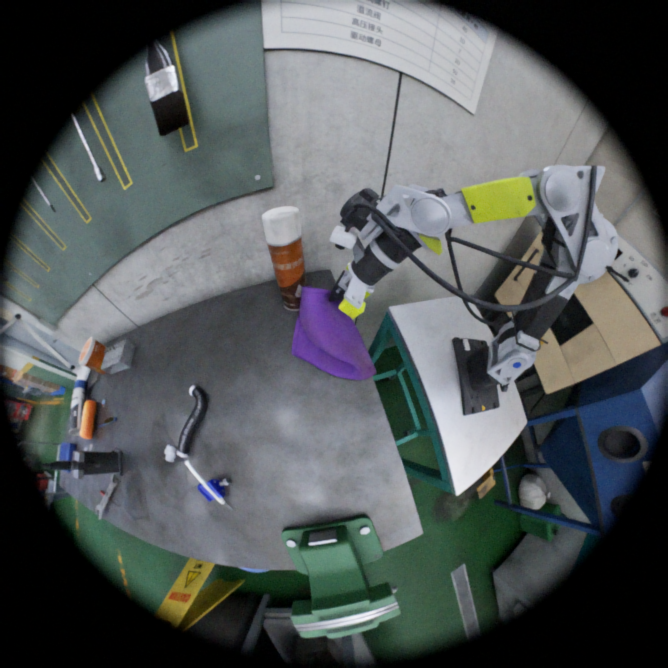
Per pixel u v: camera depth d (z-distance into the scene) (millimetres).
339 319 352
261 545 108
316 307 321
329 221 371
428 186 308
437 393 270
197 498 138
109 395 180
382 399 1079
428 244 184
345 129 170
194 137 85
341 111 132
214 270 371
